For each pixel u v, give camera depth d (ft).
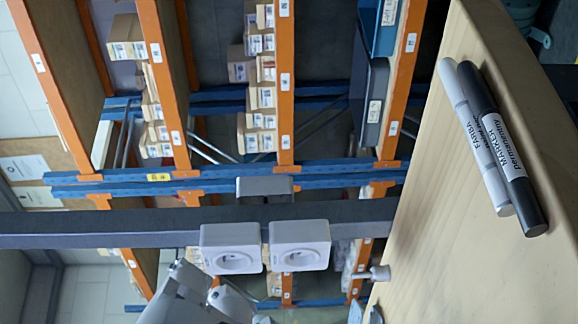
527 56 1.092
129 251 8.204
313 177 6.969
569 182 0.854
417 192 1.731
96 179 6.701
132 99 7.695
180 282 0.511
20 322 10.933
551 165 0.882
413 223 1.794
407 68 5.462
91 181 6.744
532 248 0.918
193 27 6.959
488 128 1.003
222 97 7.754
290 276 9.053
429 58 7.526
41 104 7.902
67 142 6.141
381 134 6.442
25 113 8.033
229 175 6.753
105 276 11.770
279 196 2.294
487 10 1.213
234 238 2.027
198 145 8.296
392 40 5.417
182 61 6.998
